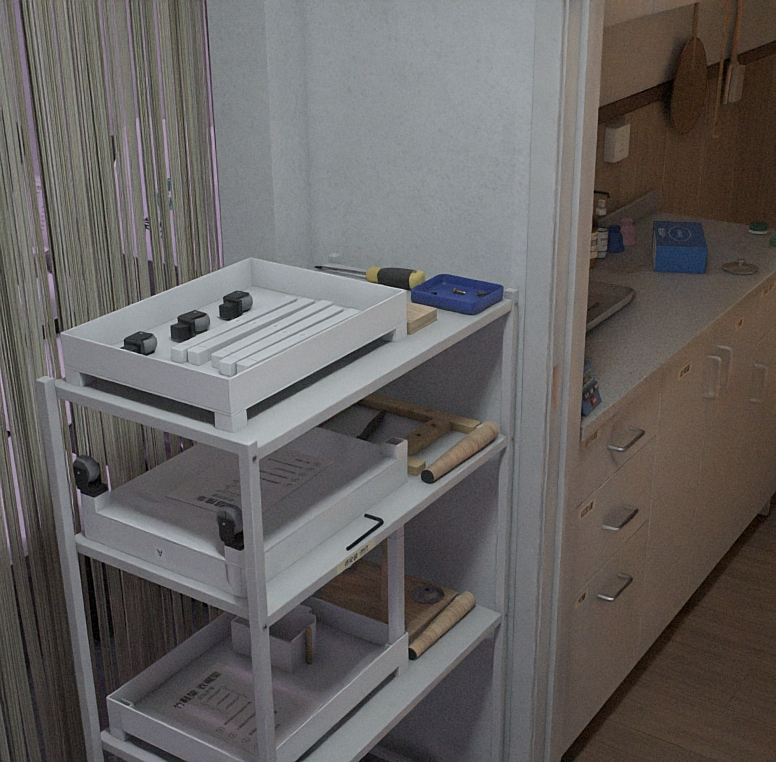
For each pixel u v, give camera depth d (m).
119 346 1.721
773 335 3.195
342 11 2.008
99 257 1.991
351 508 1.801
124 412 1.603
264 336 1.703
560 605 2.258
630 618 2.725
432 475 1.907
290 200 2.130
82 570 2.139
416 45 1.955
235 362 1.622
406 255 2.107
